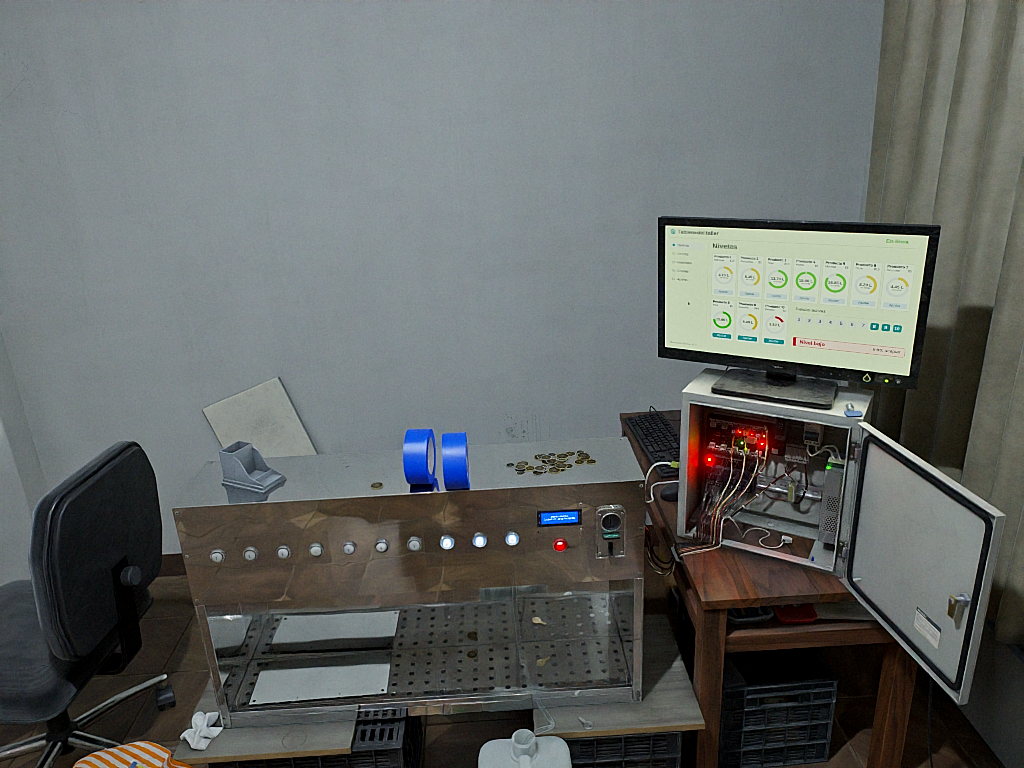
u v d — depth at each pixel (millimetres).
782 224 1649
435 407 2742
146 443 2748
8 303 2553
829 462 1768
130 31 2283
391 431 2768
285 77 2343
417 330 2640
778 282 1702
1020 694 1883
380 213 2497
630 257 2579
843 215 2557
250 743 1757
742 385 1794
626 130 2436
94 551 1728
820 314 1683
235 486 1662
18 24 2265
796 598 1709
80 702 2330
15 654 1832
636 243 2563
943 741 2043
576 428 2792
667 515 2052
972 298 1811
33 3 2247
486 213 2510
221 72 2331
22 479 2652
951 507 1369
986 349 1749
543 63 2357
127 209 2462
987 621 1970
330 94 2365
